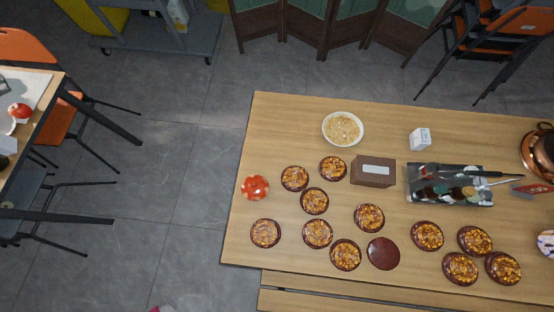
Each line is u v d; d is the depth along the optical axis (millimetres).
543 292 763
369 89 1926
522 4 1125
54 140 1290
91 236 1541
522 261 795
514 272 759
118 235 1542
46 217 1121
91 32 1866
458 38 1525
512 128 968
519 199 867
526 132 961
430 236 795
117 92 1927
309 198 846
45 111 1011
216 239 1531
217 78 1971
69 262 1488
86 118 1400
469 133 961
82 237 1539
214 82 1957
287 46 2087
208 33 1931
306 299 1029
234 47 2085
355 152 934
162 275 1460
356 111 999
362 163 833
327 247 813
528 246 811
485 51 1496
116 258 1494
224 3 2120
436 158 924
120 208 1603
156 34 1930
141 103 1890
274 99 1021
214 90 1930
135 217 1582
